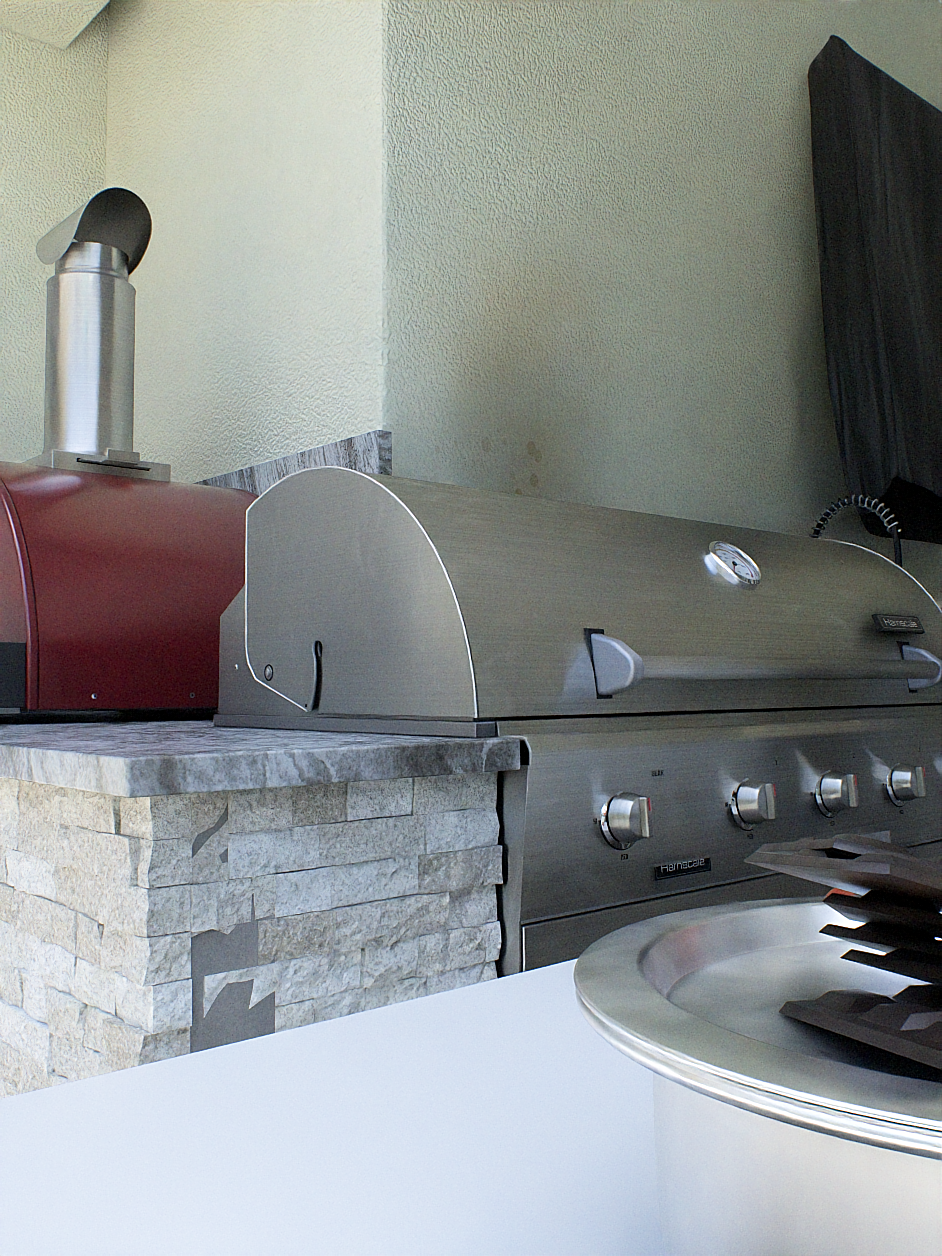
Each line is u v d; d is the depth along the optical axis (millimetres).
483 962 1123
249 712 1466
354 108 2065
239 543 1962
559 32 2320
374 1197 463
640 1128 535
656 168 2510
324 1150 511
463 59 2139
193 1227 437
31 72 2779
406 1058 639
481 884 1115
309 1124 542
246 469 2253
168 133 2635
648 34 2514
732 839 1338
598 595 1309
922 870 320
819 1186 278
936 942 372
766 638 1492
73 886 1002
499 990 782
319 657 1349
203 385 2462
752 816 1325
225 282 2404
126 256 2126
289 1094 583
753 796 1322
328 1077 608
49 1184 475
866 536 3031
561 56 2321
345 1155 506
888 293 2660
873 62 3187
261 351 2283
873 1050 325
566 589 1278
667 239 2523
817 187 2697
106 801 941
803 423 2853
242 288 2349
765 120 2807
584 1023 704
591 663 1252
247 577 1465
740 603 1493
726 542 1569
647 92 2502
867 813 1541
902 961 340
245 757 911
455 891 1103
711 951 432
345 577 1301
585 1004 342
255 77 2340
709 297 2616
